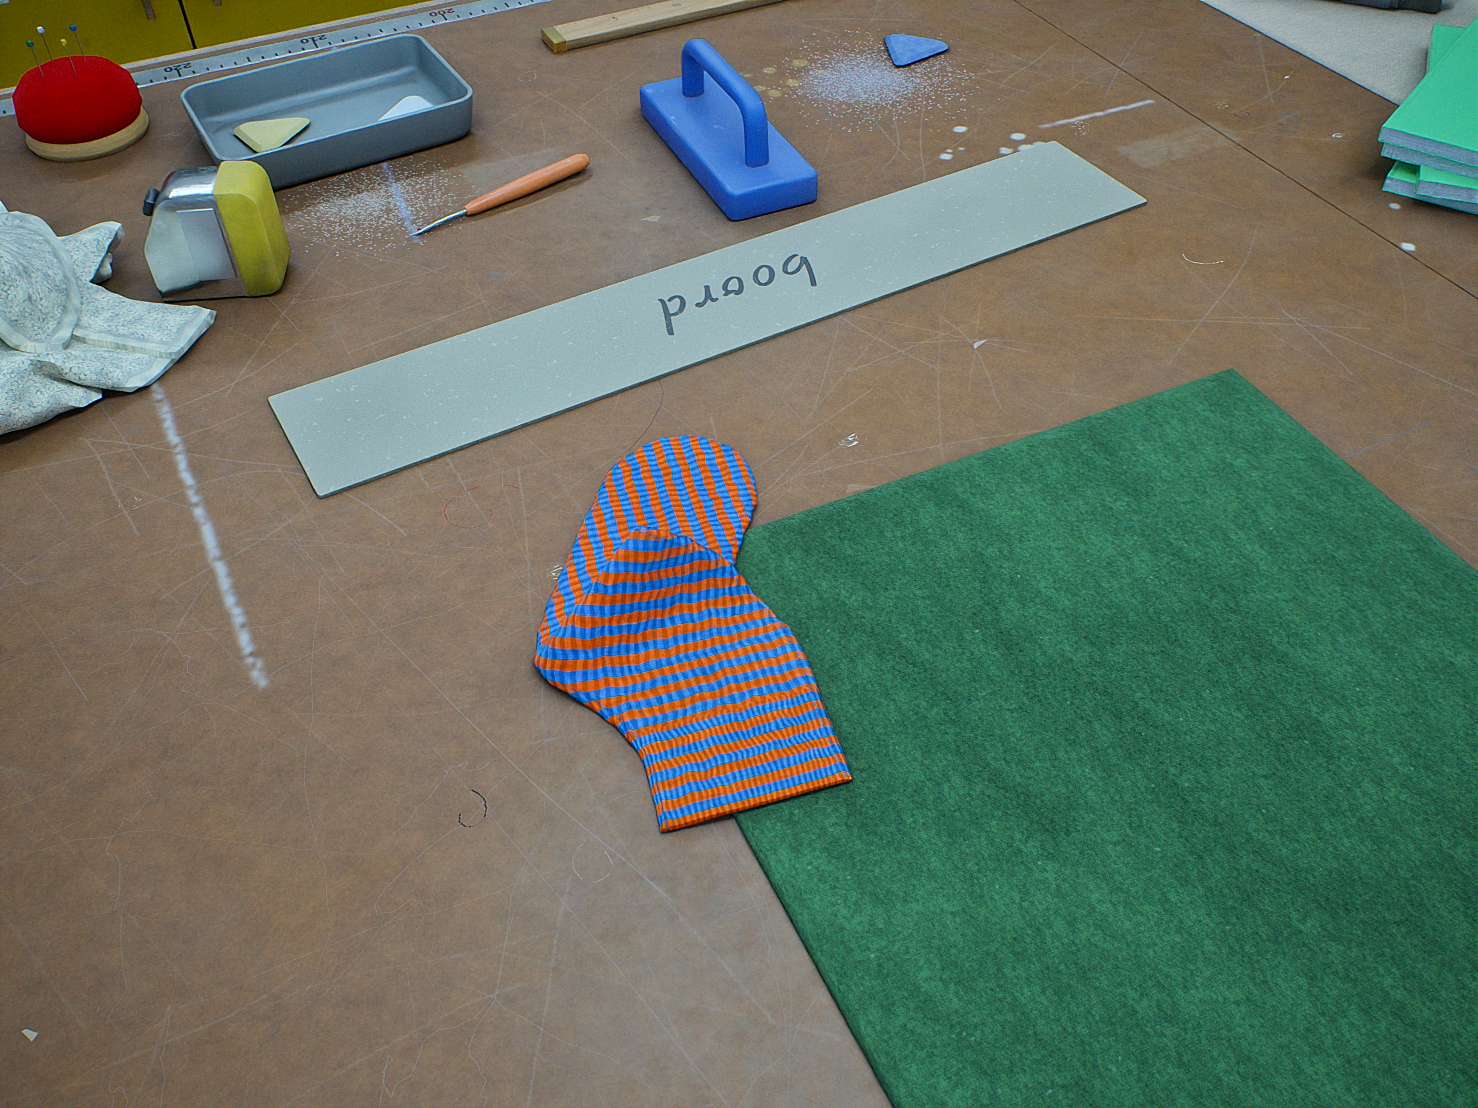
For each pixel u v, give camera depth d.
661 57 0.990
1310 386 0.700
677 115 0.884
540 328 0.748
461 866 0.508
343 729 0.556
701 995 0.469
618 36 1.012
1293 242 0.797
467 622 0.596
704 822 0.519
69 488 0.666
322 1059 0.456
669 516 0.635
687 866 0.506
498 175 0.874
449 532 0.637
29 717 0.564
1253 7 1.025
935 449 0.672
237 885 0.504
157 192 0.749
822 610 0.592
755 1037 0.458
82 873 0.510
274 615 0.602
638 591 0.560
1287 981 0.464
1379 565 0.604
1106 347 0.728
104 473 0.673
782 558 0.615
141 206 0.856
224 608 0.606
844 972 0.472
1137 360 0.719
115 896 0.502
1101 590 0.597
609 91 0.954
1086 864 0.499
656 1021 0.463
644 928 0.488
